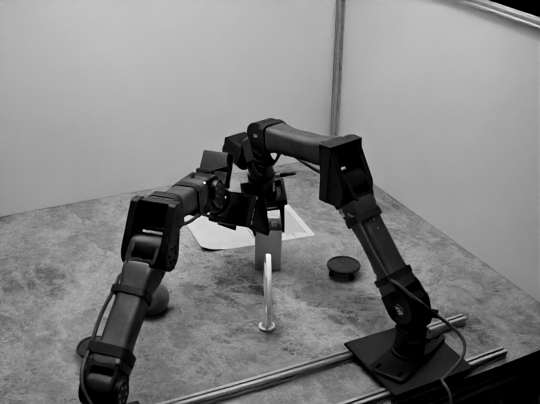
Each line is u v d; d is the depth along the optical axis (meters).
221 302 1.770
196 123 2.272
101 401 1.242
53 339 1.622
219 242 2.016
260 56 2.275
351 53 2.327
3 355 1.563
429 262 1.945
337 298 1.794
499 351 1.580
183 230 2.071
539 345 1.631
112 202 2.209
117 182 2.236
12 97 1.995
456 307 1.764
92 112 2.115
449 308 1.761
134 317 1.310
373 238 1.514
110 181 2.225
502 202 1.843
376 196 2.278
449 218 2.045
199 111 2.261
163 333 1.657
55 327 1.661
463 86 1.894
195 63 2.193
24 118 2.034
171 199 1.408
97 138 2.153
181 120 2.247
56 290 1.793
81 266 1.893
